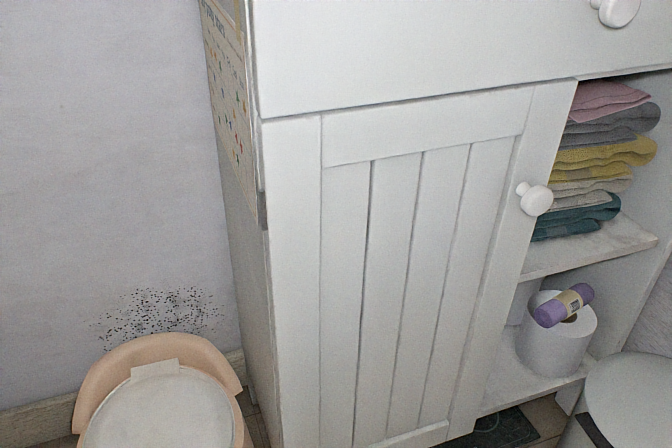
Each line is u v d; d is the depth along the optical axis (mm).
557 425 940
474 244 571
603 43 466
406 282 571
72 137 641
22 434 868
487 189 530
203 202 755
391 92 420
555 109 491
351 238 504
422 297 592
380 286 557
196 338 801
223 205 770
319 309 535
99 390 762
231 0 408
